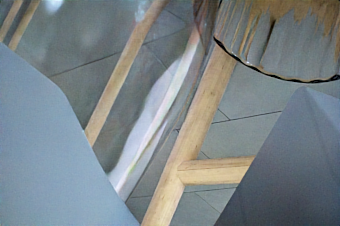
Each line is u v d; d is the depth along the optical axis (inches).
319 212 5.37
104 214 3.44
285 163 5.97
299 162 5.76
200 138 29.89
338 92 72.72
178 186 29.13
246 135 84.84
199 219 107.48
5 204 3.27
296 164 5.79
